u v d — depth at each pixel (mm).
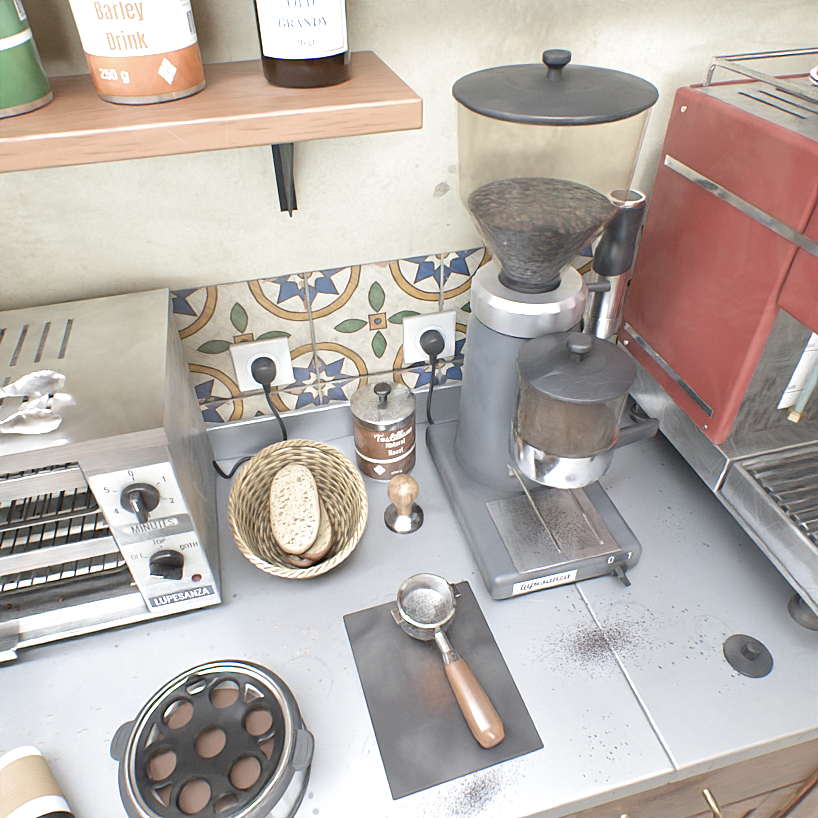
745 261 731
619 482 983
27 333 751
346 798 660
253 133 563
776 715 714
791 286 674
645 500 955
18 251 784
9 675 770
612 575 833
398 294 956
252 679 686
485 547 835
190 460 767
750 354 752
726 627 796
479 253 946
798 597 809
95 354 715
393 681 747
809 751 793
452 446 979
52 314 782
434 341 980
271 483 970
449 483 930
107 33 545
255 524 923
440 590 782
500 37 766
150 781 612
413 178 849
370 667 761
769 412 844
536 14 760
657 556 878
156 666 774
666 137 826
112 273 830
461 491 909
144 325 758
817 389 838
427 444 1024
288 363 973
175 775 616
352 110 572
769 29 841
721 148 736
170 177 774
